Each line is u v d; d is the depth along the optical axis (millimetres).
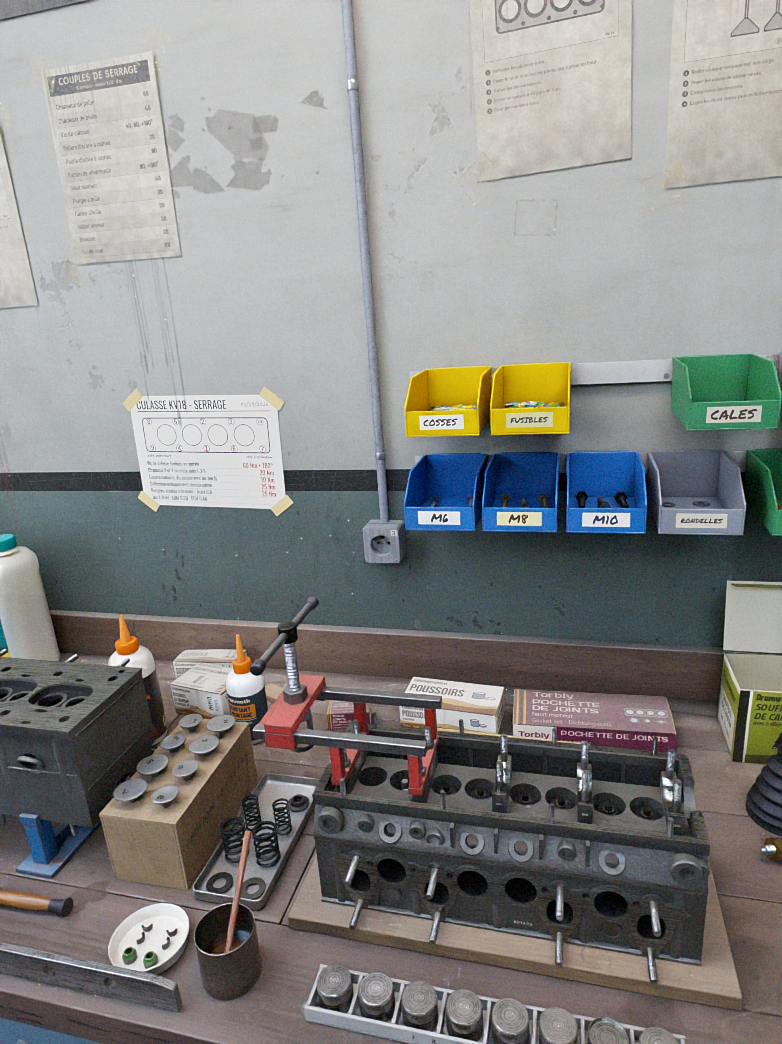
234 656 1276
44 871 855
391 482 1166
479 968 696
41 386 1288
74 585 1420
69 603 1439
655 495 940
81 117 1105
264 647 1314
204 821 853
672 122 903
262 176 1061
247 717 1069
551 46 911
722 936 692
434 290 1050
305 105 1015
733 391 975
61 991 704
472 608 1202
